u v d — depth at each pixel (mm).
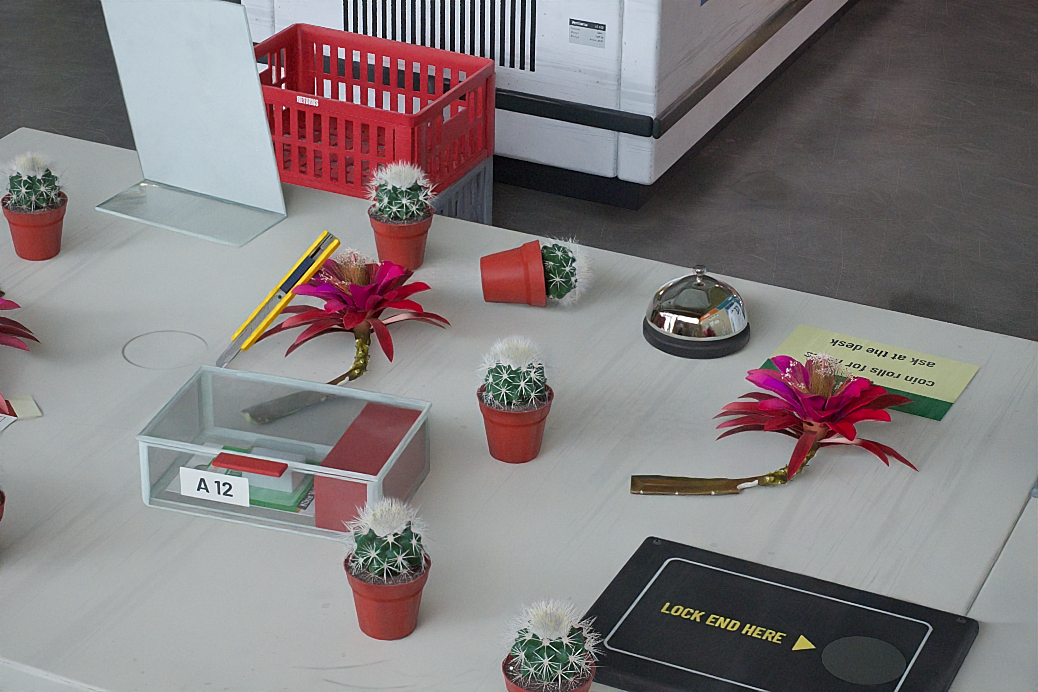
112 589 1555
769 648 1486
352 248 2029
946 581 1584
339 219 2081
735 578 1556
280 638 1509
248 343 1823
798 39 4923
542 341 1882
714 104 4513
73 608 1535
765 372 1740
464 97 4357
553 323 1910
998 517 1658
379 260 1996
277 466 1588
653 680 1454
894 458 1728
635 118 4225
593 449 1731
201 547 1603
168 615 1530
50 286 1952
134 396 1788
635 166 4283
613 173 4312
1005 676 1488
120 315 1908
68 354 1846
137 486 1672
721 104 4552
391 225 1958
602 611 1519
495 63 4318
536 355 1691
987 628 1535
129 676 1470
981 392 1821
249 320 1830
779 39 4803
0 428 1739
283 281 1834
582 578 1578
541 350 1868
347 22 4416
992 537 1634
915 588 1575
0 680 1490
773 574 1561
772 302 1952
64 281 1961
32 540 1606
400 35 4380
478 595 1558
